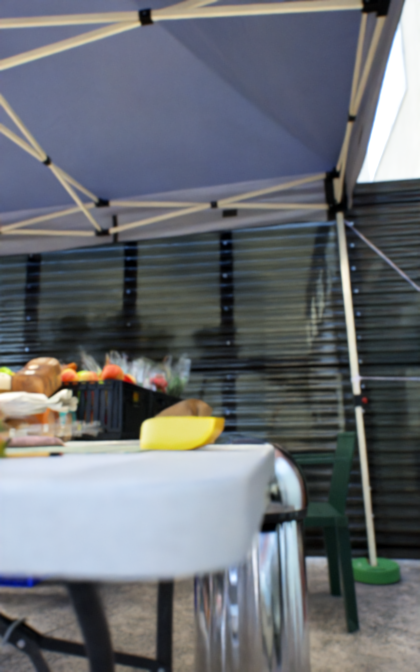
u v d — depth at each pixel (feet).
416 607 7.137
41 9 7.588
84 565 0.848
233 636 4.337
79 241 10.704
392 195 10.861
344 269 9.425
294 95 7.898
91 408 5.619
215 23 6.999
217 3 6.594
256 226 10.070
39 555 0.864
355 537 9.542
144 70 8.242
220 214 10.243
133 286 11.192
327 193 9.888
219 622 4.417
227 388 10.456
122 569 0.838
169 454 1.922
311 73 7.258
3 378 5.135
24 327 11.397
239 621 4.344
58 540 0.863
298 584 4.560
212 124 8.984
